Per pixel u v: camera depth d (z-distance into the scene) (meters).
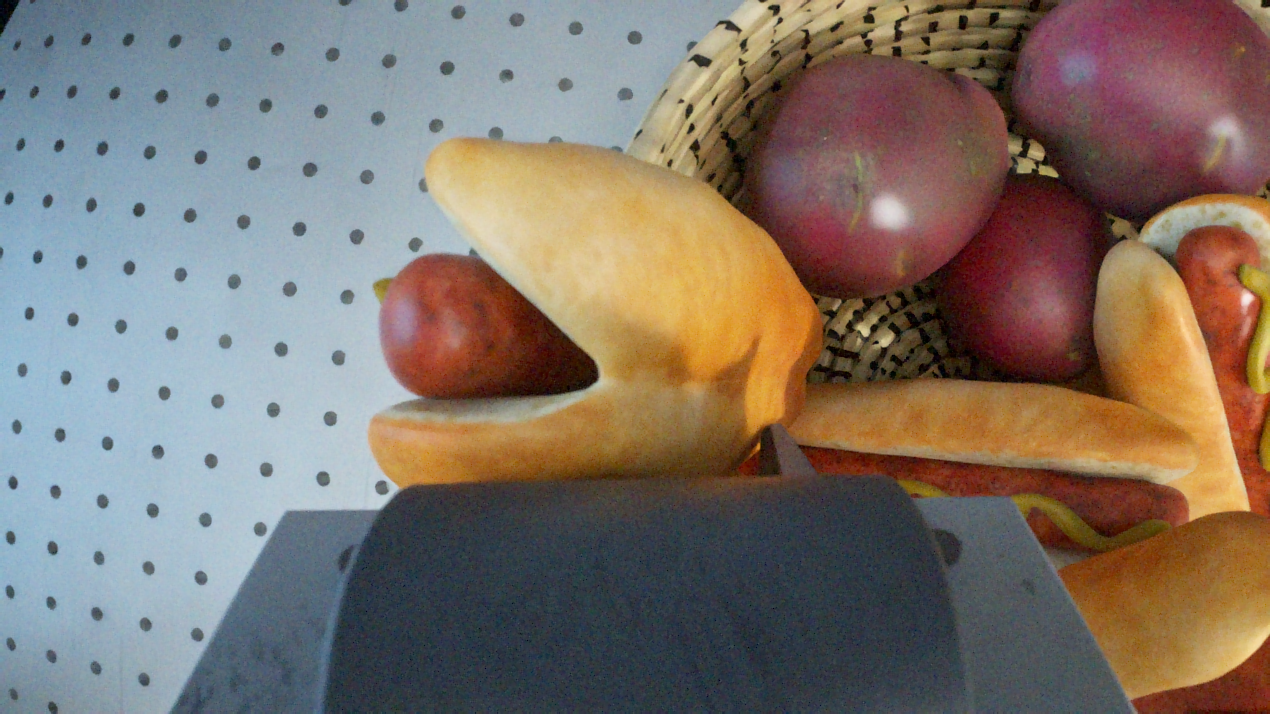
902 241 0.204
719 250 0.109
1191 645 0.133
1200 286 0.190
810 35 0.212
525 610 0.061
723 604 0.063
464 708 0.057
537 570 0.064
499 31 0.289
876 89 0.191
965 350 0.305
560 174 0.092
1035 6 0.231
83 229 0.274
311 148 0.283
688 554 0.066
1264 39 0.189
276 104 0.281
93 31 0.270
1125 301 0.197
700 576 0.064
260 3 0.278
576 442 0.093
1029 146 0.282
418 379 0.099
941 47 0.244
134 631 0.282
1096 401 0.205
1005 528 0.105
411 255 0.289
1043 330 0.227
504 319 0.099
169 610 0.284
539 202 0.090
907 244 0.205
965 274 0.242
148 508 0.283
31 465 0.275
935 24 0.234
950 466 0.219
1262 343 0.192
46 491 0.276
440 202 0.093
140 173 0.276
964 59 0.251
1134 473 0.199
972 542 0.102
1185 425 0.208
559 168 0.093
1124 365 0.207
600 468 0.096
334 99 0.283
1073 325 0.226
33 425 0.274
